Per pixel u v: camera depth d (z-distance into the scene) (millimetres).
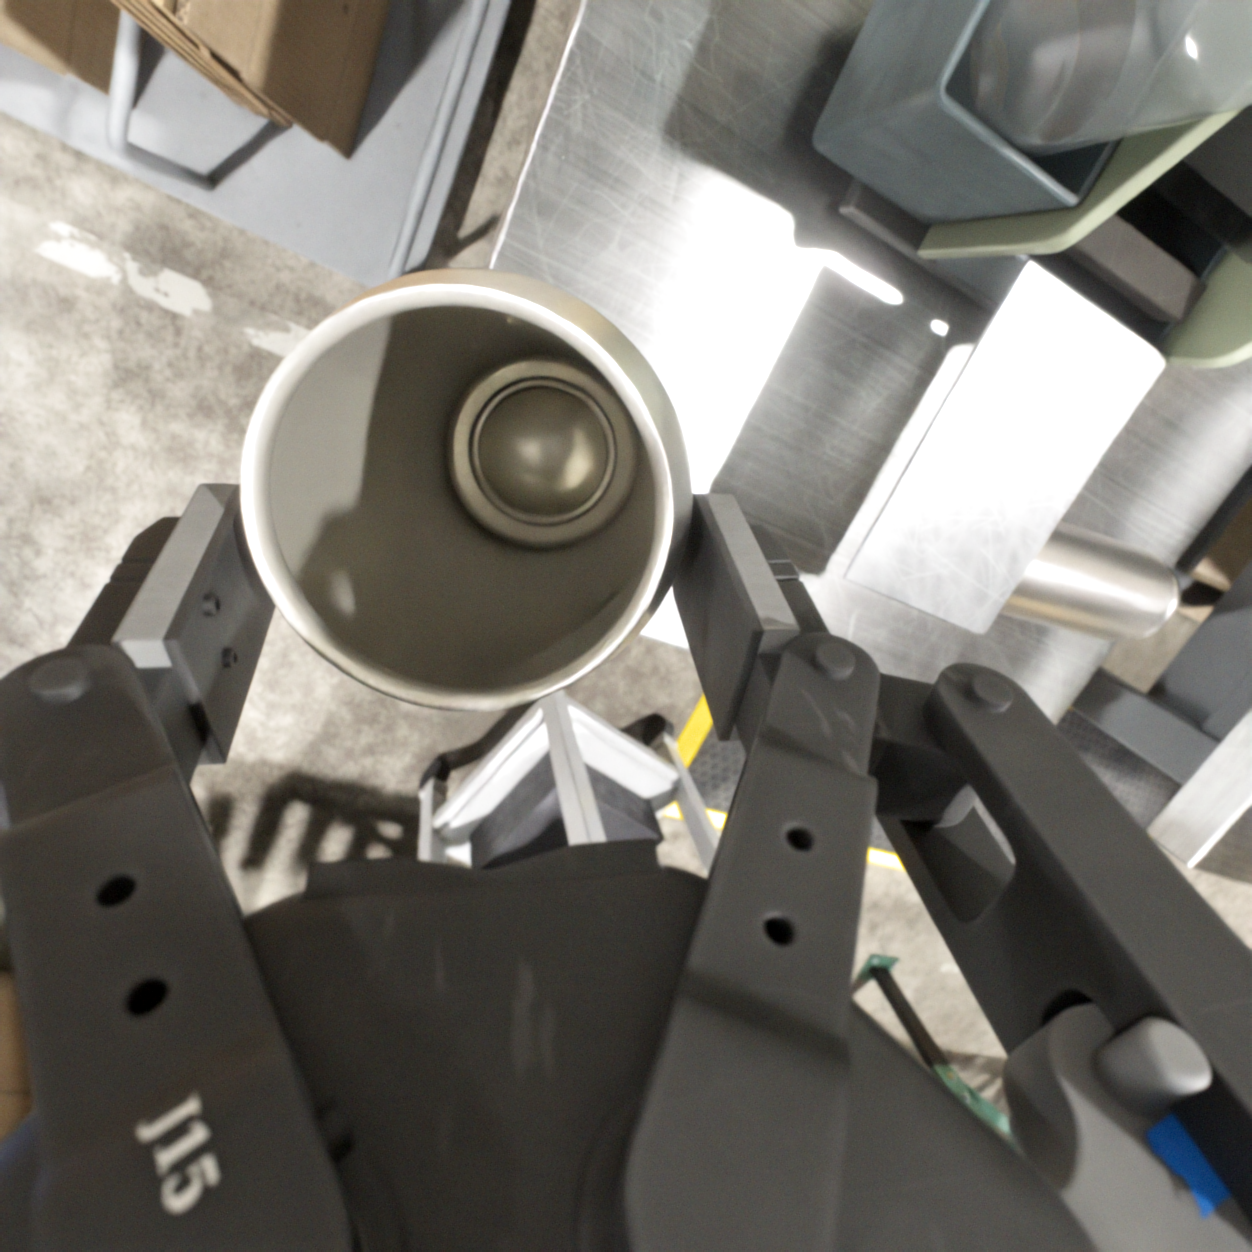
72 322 984
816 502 450
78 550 1104
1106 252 315
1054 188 276
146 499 1094
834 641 92
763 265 384
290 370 90
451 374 205
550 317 90
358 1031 53
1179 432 489
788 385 415
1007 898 77
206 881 54
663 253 371
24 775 64
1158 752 623
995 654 537
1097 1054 63
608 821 1144
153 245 967
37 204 927
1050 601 443
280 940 57
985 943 81
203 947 50
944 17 262
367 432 158
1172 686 685
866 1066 55
